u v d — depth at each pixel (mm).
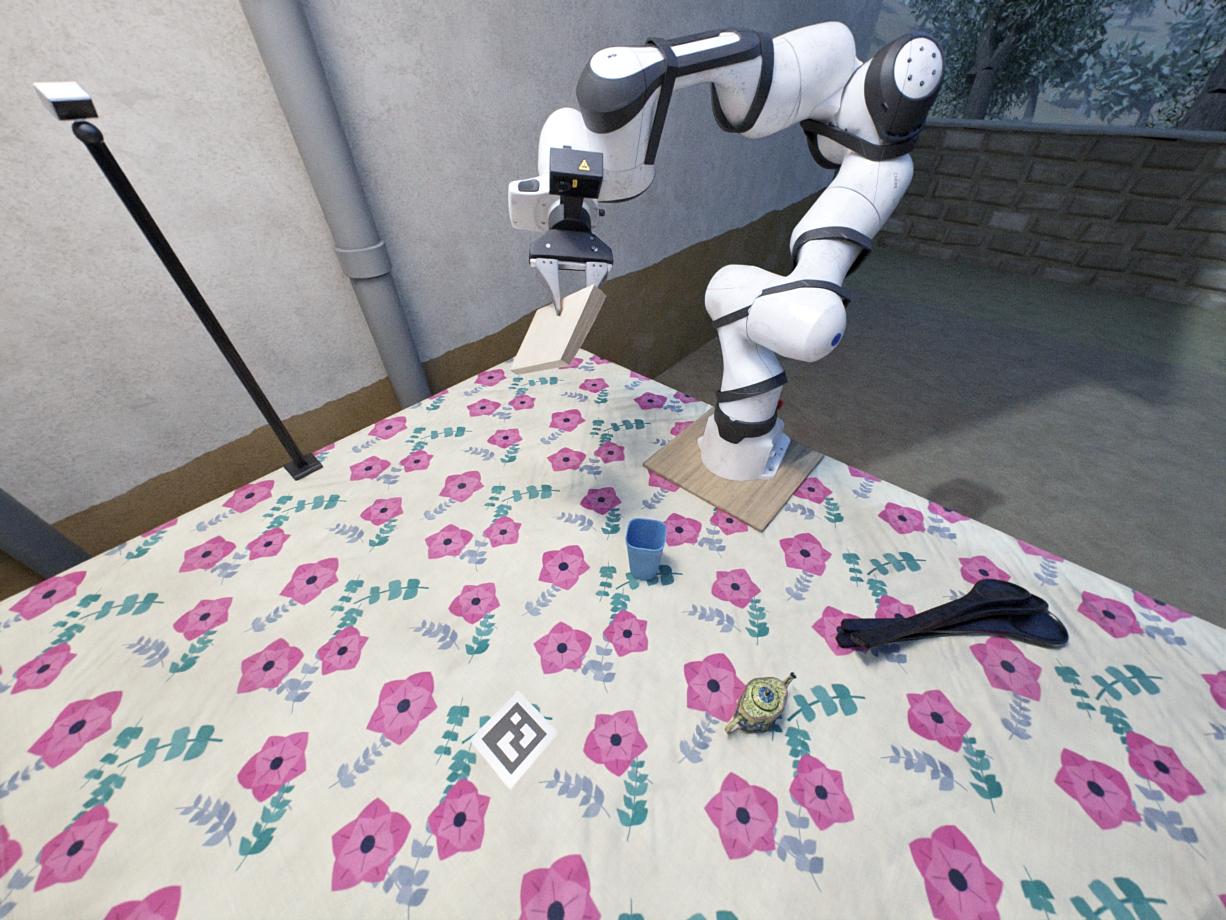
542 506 892
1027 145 3865
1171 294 3771
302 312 1246
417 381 1445
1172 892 474
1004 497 2092
